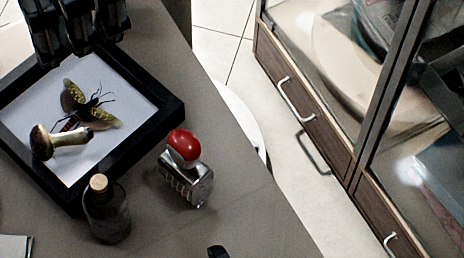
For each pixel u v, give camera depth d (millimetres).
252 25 1974
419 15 1169
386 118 1432
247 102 1868
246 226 758
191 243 748
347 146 1639
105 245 744
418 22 1181
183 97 823
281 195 774
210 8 1994
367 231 1725
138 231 752
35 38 406
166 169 724
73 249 741
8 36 852
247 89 1885
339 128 1654
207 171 717
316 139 1788
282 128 1839
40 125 738
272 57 1815
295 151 1812
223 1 2006
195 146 680
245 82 1894
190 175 715
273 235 754
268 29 1767
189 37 1302
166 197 769
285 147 1816
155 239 749
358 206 1732
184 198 770
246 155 794
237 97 1820
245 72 1908
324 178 1782
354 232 1723
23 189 768
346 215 1741
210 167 786
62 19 448
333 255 1696
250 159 792
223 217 762
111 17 417
